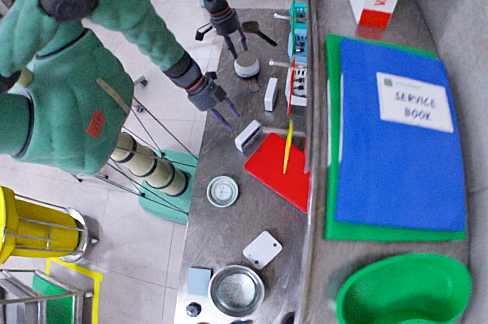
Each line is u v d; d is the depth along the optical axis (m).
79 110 0.502
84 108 0.512
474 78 0.248
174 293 1.471
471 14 0.226
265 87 0.887
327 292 0.250
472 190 0.254
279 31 0.972
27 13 0.198
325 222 0.276
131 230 1.632
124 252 1.586
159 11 2.352
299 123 0.829
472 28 0.232
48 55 0.456
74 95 0.483
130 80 0.672
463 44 0.262
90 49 0.509
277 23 0.989
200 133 1.808
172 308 1.439
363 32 0.359
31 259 1.621
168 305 1.447
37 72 0.472
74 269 1.570
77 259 1.444
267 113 0.852
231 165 0.807
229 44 0.735
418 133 0.261
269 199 0.761
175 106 1.908
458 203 0.229
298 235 0.718
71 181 1.809
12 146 0.391
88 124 0.535
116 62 0.596
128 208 1.685
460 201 0.229
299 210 0.741
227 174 0.799
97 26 2.446
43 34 0.237
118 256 1.580
